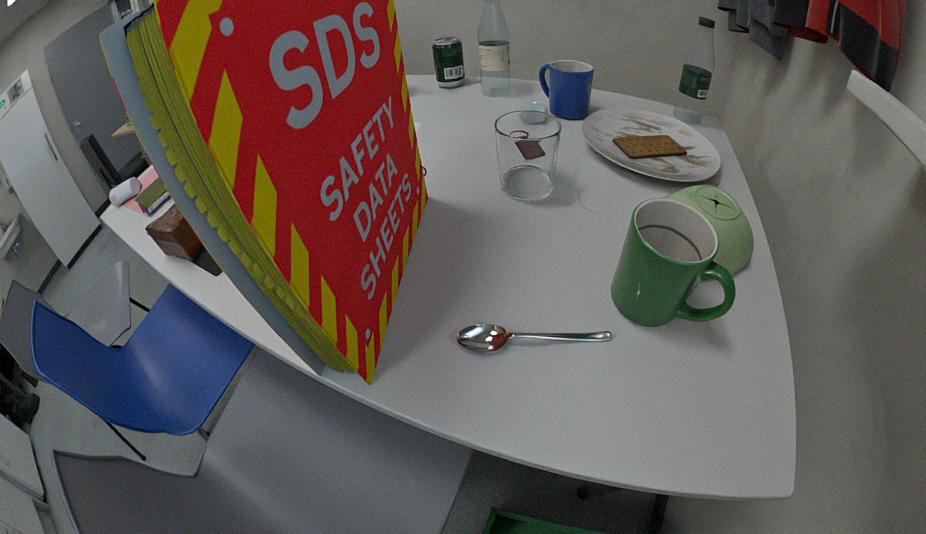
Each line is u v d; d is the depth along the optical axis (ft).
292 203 0.550
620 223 1.307
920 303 0.470
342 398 1.786
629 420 0.804
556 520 2.366
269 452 1.532
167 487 0.956
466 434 0.817
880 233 0.759
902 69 0.450
